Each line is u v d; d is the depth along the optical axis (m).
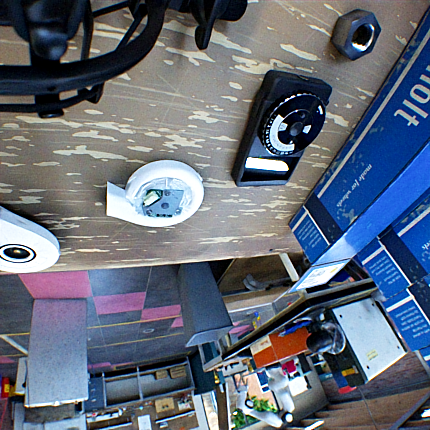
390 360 1.161
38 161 0.171
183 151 0.204
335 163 0.263
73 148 0.173
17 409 4.611
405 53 0.173
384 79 0.195
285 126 0.182
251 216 0.311
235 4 0.111
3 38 0.106
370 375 1.051
